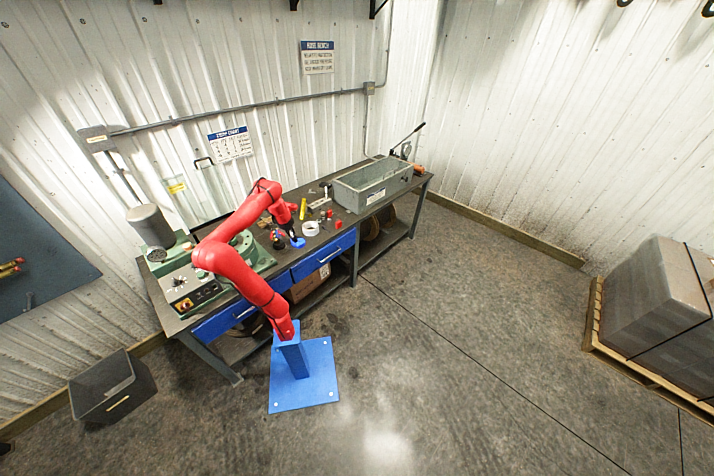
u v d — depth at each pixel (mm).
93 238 1149
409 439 1375
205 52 1106
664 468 1191
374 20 1676
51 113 827
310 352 1760
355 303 2111
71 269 1107
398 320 1991
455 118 2646
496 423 1431
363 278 2329
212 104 1250
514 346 1821
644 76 1496
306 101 1653
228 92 1273
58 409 1379
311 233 1477
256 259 1259
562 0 1597
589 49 1637
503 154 2478
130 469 1200
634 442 1304
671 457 1227
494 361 1734
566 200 2246
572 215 2280
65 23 746
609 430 1365
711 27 1186
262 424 1416
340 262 2246
